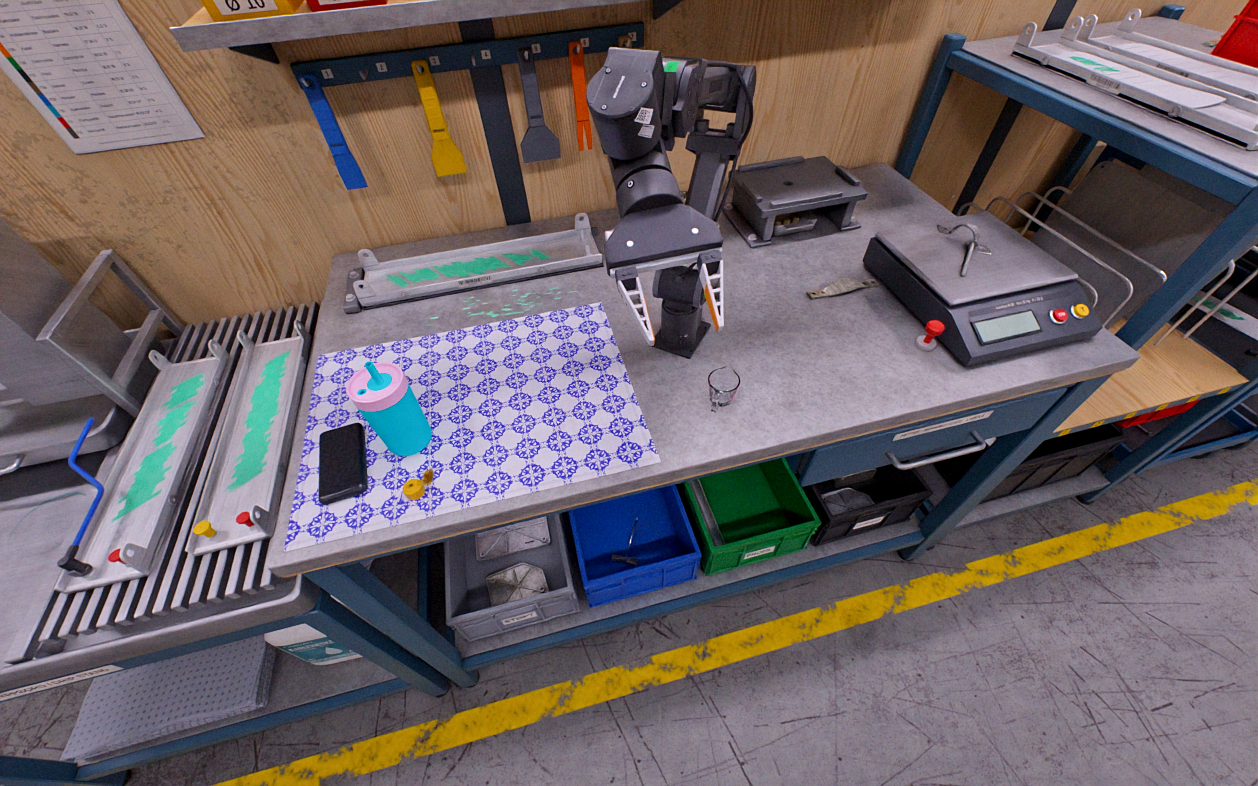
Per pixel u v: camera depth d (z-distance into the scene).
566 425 0.803
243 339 1.058
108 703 1.189
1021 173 1.499
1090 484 1.556
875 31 1.096
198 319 1.194
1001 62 1.051
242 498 0.844
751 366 0.873
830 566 1.398
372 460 0.773
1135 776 1.199
